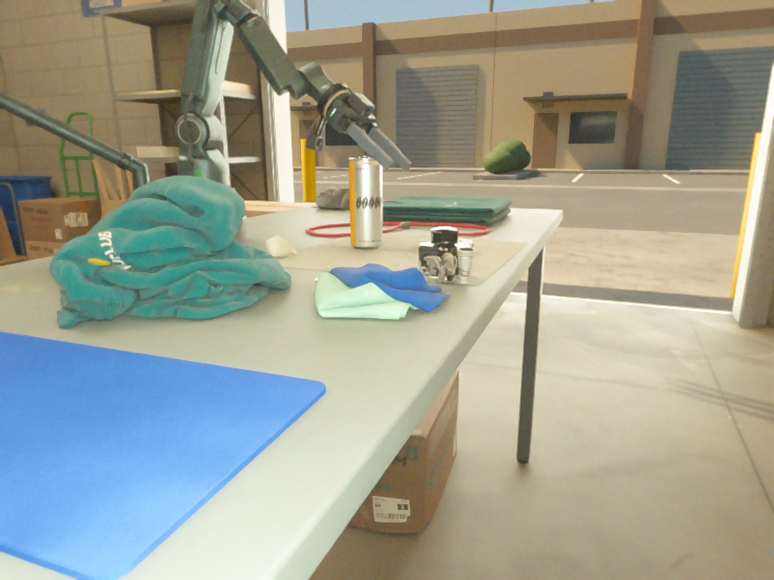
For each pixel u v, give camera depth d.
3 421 0.352
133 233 0.568
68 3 4.274
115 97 3.733
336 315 0.572
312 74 0.951
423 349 0.486
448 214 1.248
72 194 4.395
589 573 1.280
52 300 0.652
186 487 0.283
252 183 4.044
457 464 1.725
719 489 1.589
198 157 0.982
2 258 4.450
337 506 0.286
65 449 0.319
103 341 0.511
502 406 2.110
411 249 0.959
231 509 0.272
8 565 0.235
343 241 1.047
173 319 0.576
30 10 4.437
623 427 1.945
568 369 2.456
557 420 1.999
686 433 1.901
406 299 0.586
